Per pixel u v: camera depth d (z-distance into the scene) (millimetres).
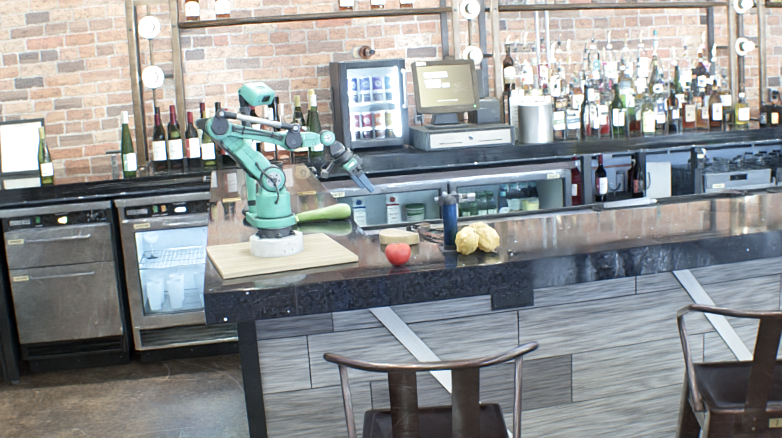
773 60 5847
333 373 2343
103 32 4907
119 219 4445
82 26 4875
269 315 2034
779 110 5139
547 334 2458
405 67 4834
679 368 2571
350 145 4837
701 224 2428
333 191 4611
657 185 5233
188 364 4605
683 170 5341
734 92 5452
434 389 2412
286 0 5102
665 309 2528
